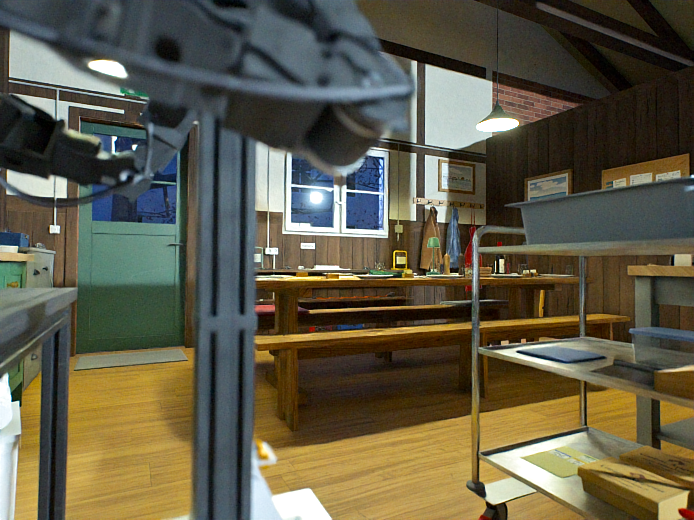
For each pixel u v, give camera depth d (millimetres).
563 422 2420
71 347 4002
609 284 4656
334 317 3772
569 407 2679
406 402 2744
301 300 4753
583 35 5055
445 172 5957
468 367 2975
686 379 916
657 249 1018
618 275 4573
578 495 1166
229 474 489
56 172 606
